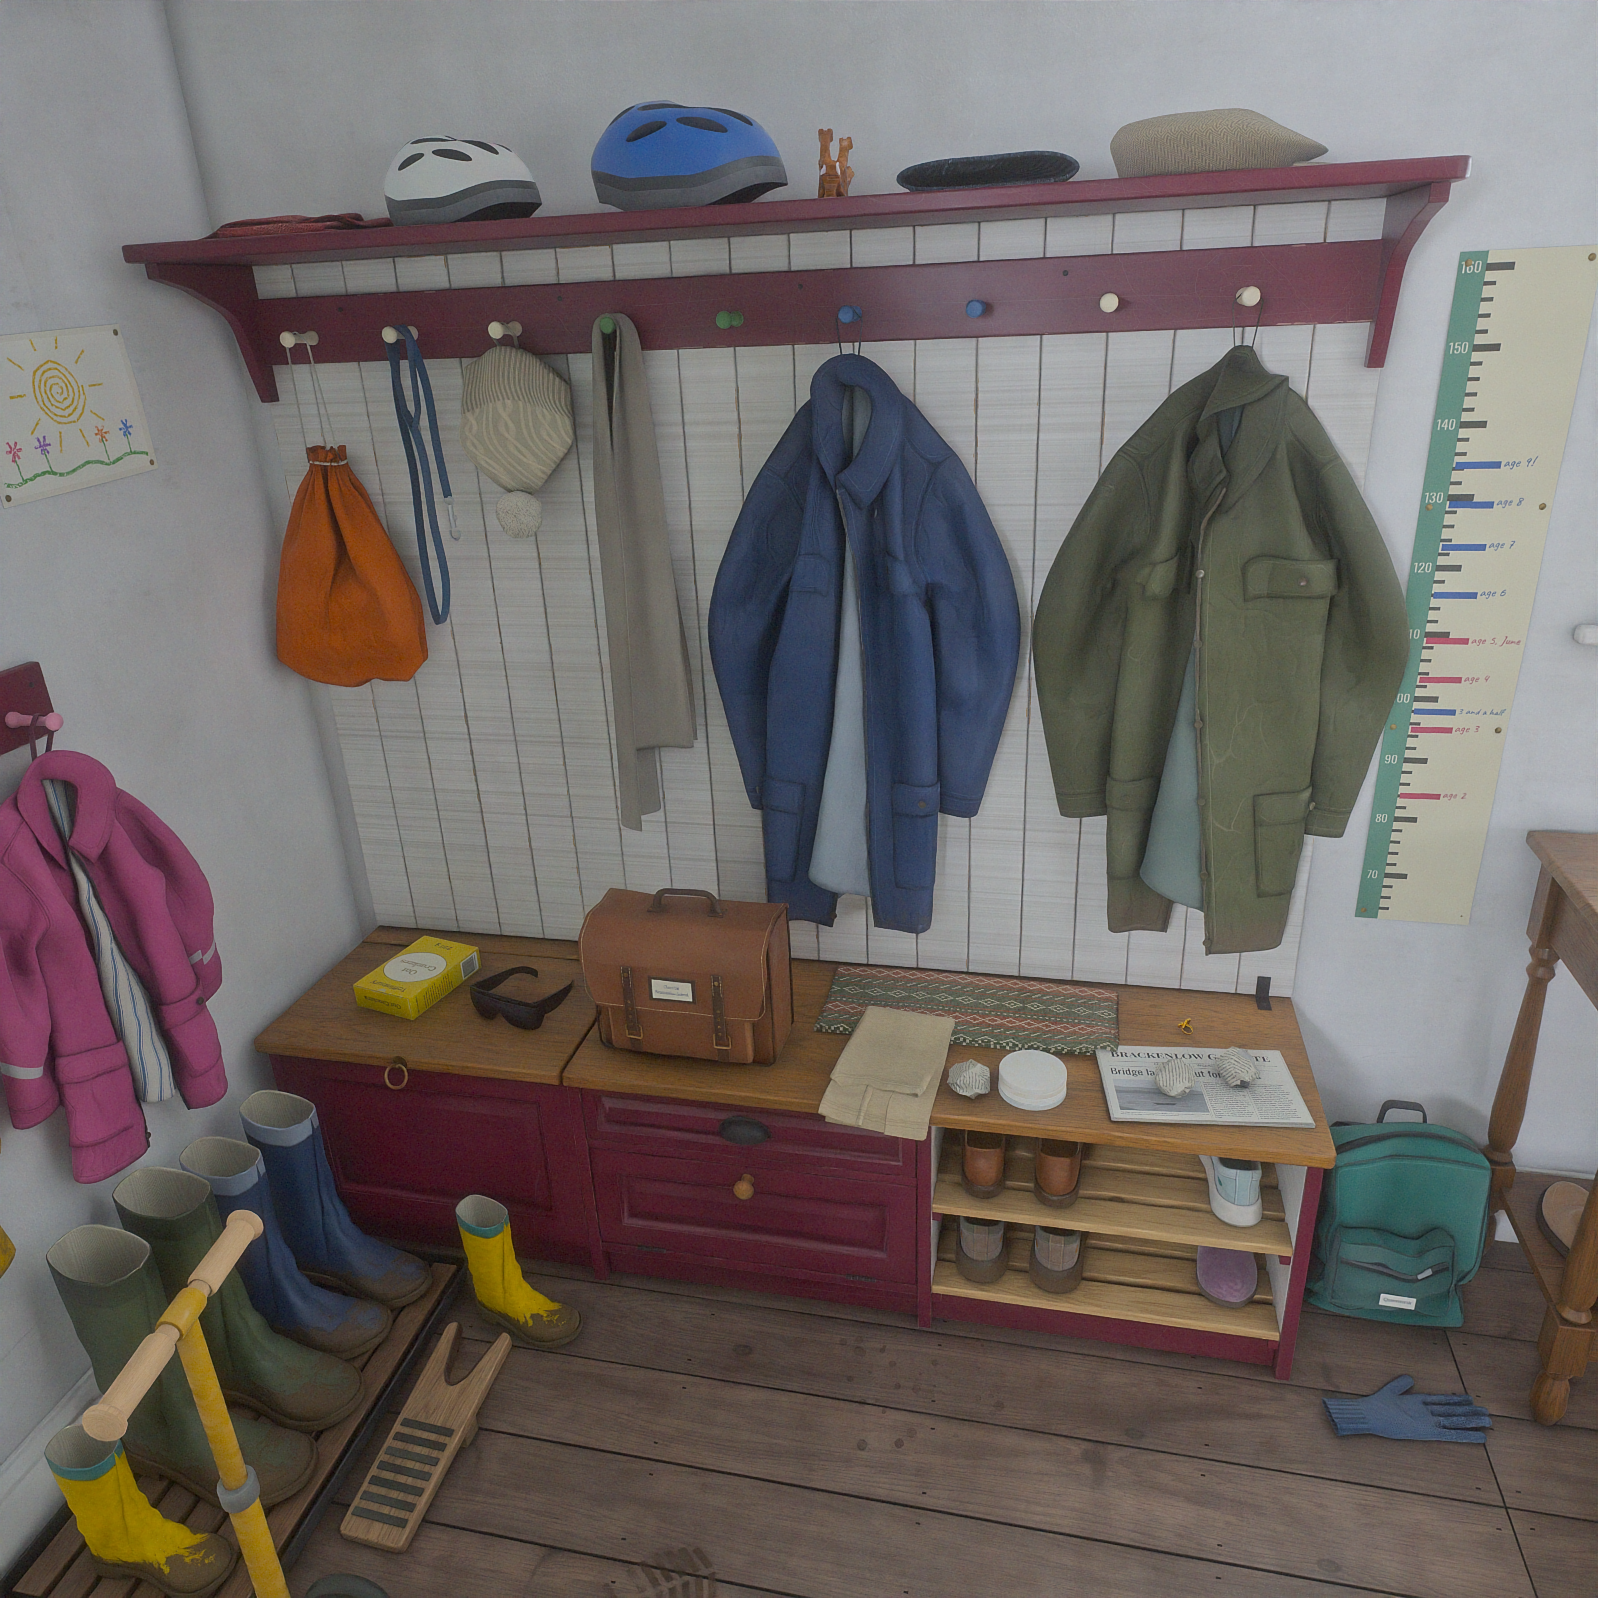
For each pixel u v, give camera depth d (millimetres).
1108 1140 1717
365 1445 1797
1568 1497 1650
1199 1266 1909
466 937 2335
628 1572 1608
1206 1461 1724
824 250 1713
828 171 1502
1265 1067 1825
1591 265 1528
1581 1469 1687
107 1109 1689
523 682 2099
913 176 1502
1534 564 1677
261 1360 1807
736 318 1736
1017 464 1769
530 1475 1751
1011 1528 1644
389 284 1875
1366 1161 1844
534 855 2238
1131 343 1671
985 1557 1607
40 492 1624
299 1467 1689
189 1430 1679
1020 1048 1904
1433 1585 1547
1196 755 1791
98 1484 1519
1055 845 1994
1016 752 1945
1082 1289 1913
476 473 1967
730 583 1853
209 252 1655
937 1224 1988
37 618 1630
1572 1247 1645
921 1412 1823
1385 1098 2055
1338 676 1746
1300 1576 1568
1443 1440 1732
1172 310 1627
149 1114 1876
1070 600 1740
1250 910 1865
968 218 1583
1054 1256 1888
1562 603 1690
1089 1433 1775
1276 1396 1820
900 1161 1846
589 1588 1592
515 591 2034
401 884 2336
